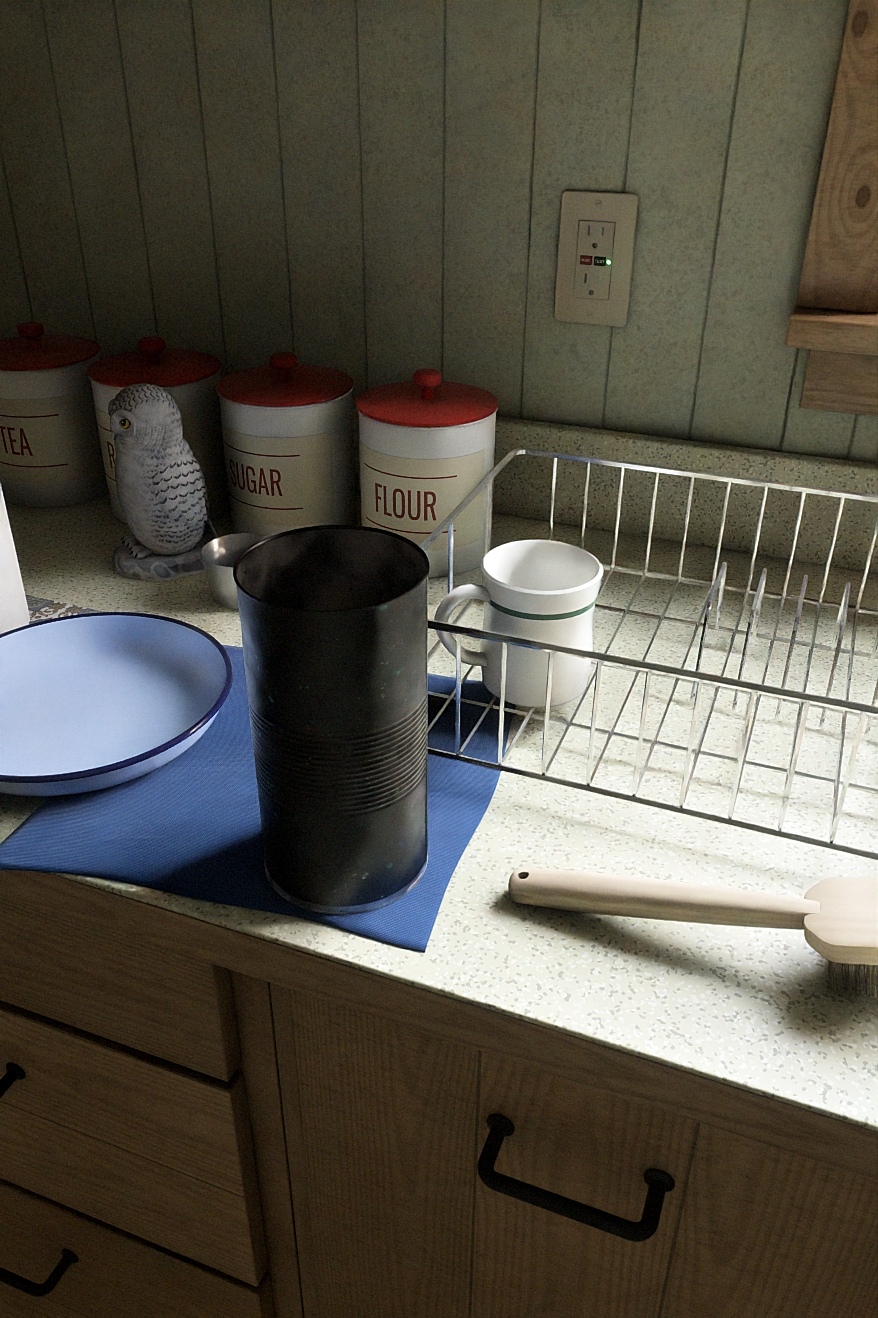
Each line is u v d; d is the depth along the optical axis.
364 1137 0.704
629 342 1.000
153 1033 0.738
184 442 0.958
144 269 1.152
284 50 0.987
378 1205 0.737
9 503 1.130
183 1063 0.742
